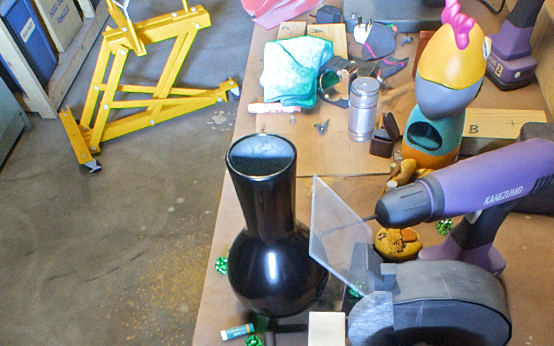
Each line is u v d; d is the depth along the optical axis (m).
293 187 0.428
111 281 1.780
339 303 0.616
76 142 2.090
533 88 0.857
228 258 0.546
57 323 1.686
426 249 0.584
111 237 1.904
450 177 0.418
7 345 1.644
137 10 2.954
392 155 0.765
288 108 0.825
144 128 2.289
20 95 2.312
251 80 0.907
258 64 0.937
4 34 1.971
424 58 0.580
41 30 2.286
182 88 2.463
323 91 0.832
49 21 2.373
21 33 2.131
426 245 0.664
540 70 0.859
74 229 1.936
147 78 2.528
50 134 2.292
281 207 0.435
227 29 2.780
